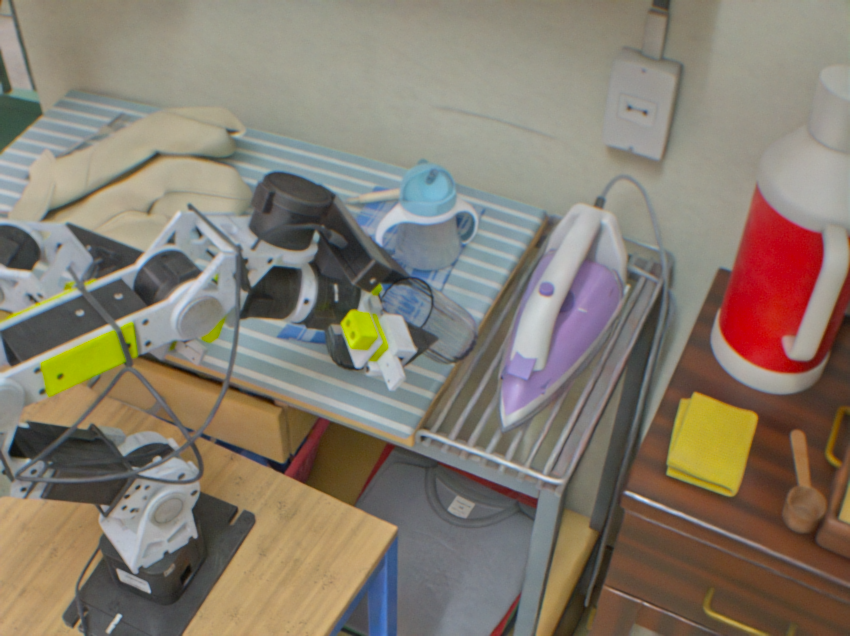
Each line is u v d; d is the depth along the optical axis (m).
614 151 1.280
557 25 1.168
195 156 1.384
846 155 0.956
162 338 0.909
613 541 1.936
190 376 1.350
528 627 1.453
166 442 1.086
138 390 1.407
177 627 1.167
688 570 1.212
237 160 1.472
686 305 1.426
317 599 1.186
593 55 1.179
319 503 1.248
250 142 1.492
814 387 1.219
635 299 1.333
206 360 1.286
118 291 0.896
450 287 1.320
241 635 1.170
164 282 0.893
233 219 0.931
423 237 1.291
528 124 1.310
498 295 1.327
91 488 0.989
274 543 1.224
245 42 1.402
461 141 1.384
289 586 1.196
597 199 1.234
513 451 1.219
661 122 1.172
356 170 1.445
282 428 1.336
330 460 1.973
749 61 1.083
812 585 1.116
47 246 1.021
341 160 1.459
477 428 1.237
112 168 1.364
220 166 1.333
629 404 1.584
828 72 0.926
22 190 1.473
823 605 1.138
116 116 1.538
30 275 0.961
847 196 0.973
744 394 1.217
